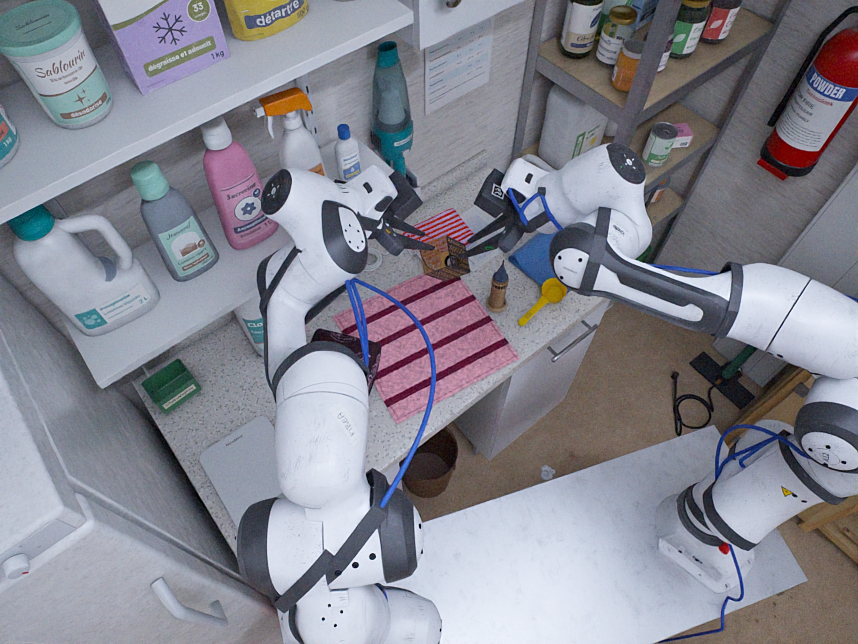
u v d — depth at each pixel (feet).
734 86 5.837
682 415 7.383
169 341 3.373
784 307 2.366
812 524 6.415
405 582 4.185
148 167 2.962
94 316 3.239
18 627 2.173
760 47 5.332
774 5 5.111
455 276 3.920
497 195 3.129
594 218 2.744
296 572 2.113
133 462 3.230
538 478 7.008
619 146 2.707
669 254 7.864
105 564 2.275
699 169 6.626
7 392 2.081
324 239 2.624
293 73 2.680
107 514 2.234
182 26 2.471
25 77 2.239
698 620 4.004
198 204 3.889
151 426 4.650
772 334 2.413
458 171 5.478
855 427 2.280
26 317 3.023
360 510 2.141
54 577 2.099
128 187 3.467
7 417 2.024
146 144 2.452
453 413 4.367
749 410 6.713
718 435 4.704
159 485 3.486
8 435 1.988
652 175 5.782
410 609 2.962
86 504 2.097
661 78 4.724
